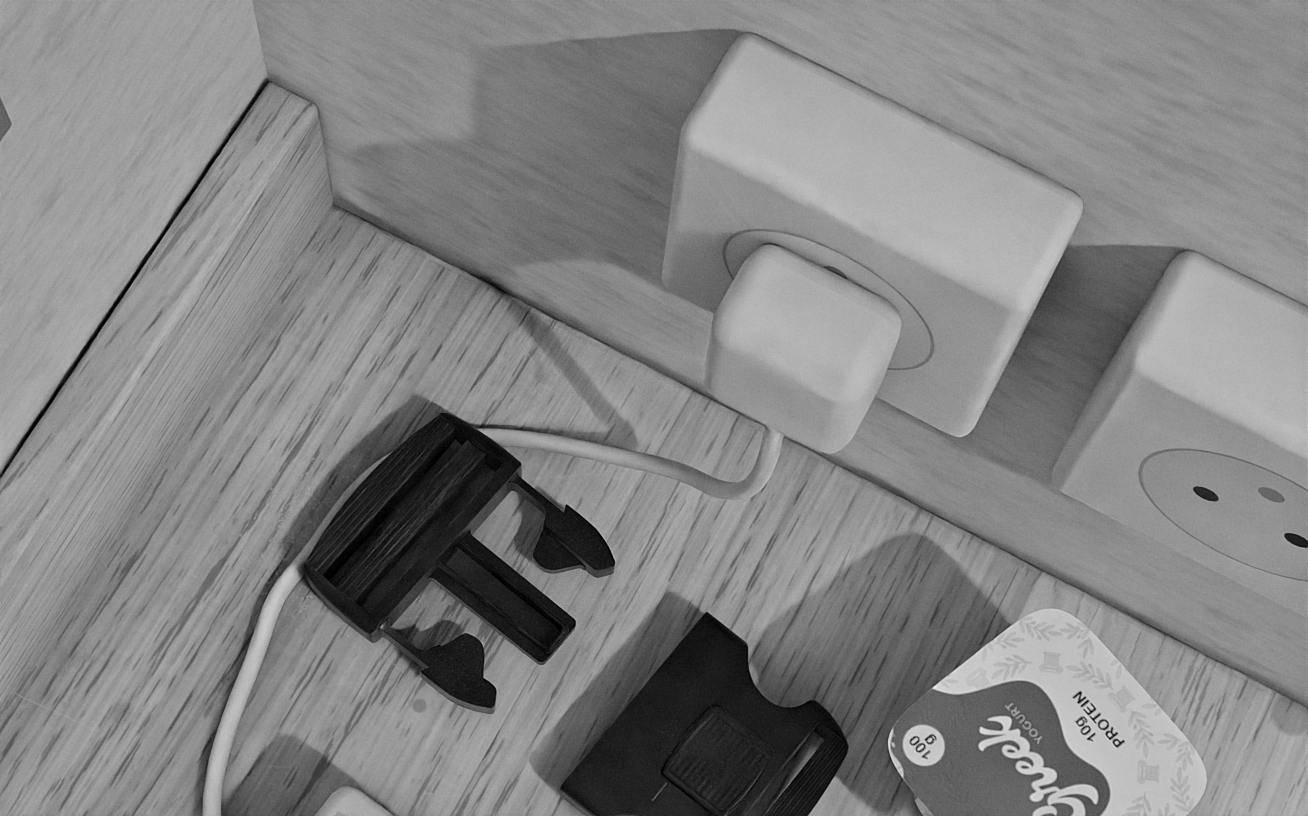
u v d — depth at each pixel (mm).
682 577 669
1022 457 622
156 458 663
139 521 667
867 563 673
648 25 524
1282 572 529
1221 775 657
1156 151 467
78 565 645
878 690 660
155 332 622
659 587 667
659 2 513
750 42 501
